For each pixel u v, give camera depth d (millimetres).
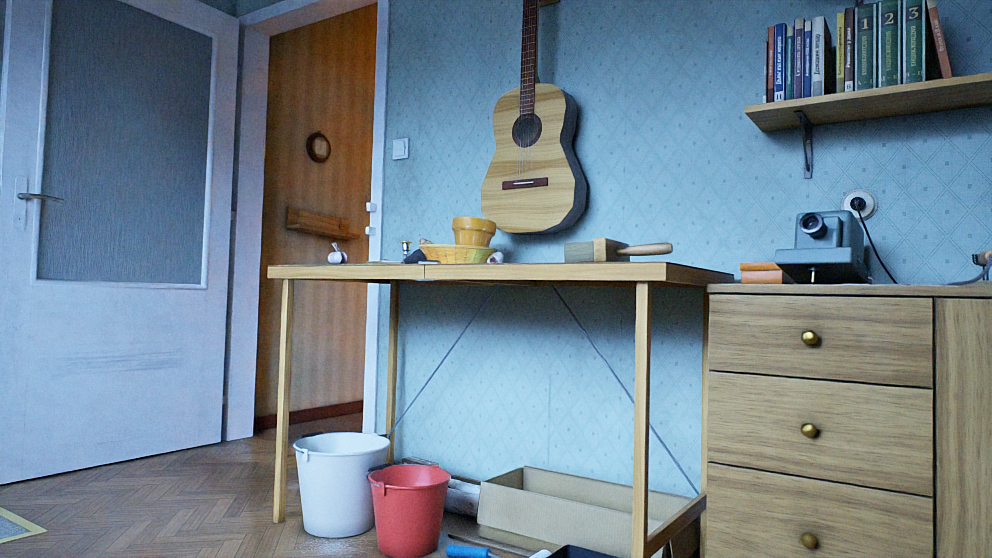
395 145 2572
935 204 1582
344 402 3860
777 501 1341
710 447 1422
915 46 1466
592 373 2067
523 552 1805
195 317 2931
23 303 2355
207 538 1866
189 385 2906
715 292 1437
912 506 1212
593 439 2054
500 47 2332
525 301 2220
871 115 1635
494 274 1571
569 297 2127
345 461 1874
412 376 2485
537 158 2077
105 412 2599
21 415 2350
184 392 2886
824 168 1723
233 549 1791
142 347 2726
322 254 3722
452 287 2399
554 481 2068
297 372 3574
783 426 1342
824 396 1303
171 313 2834
